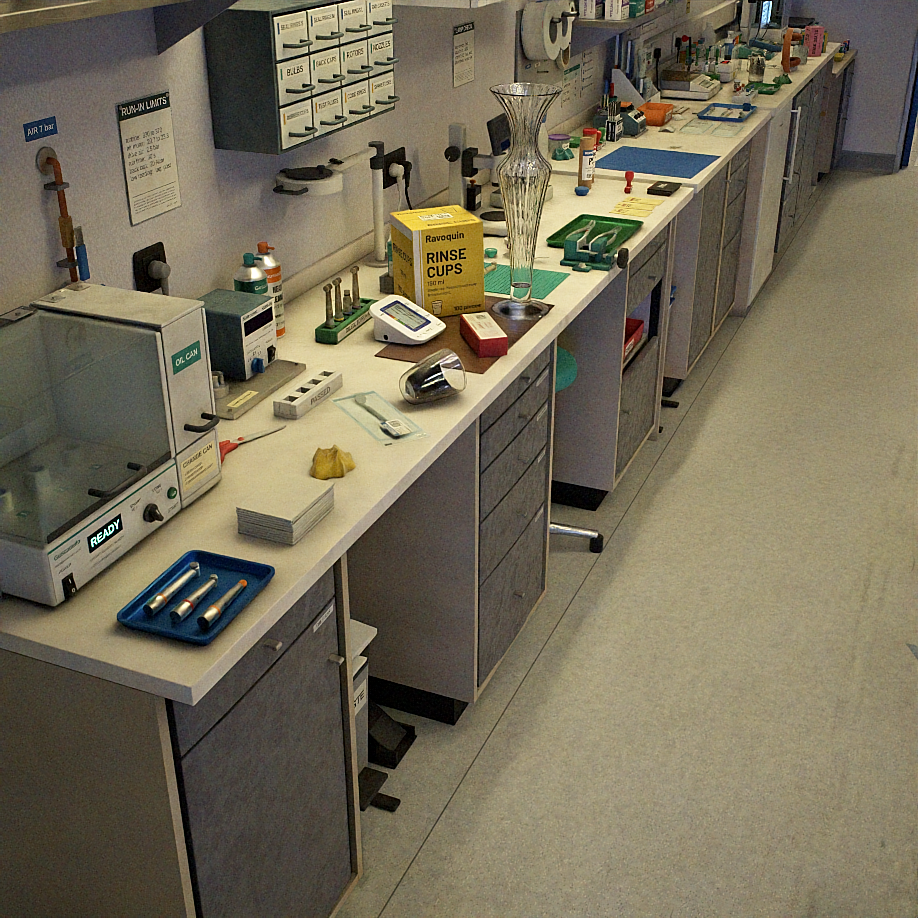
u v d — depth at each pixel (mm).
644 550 3427
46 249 1942
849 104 7503
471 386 2240
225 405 2132
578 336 3402
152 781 1537
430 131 3235
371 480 1901
